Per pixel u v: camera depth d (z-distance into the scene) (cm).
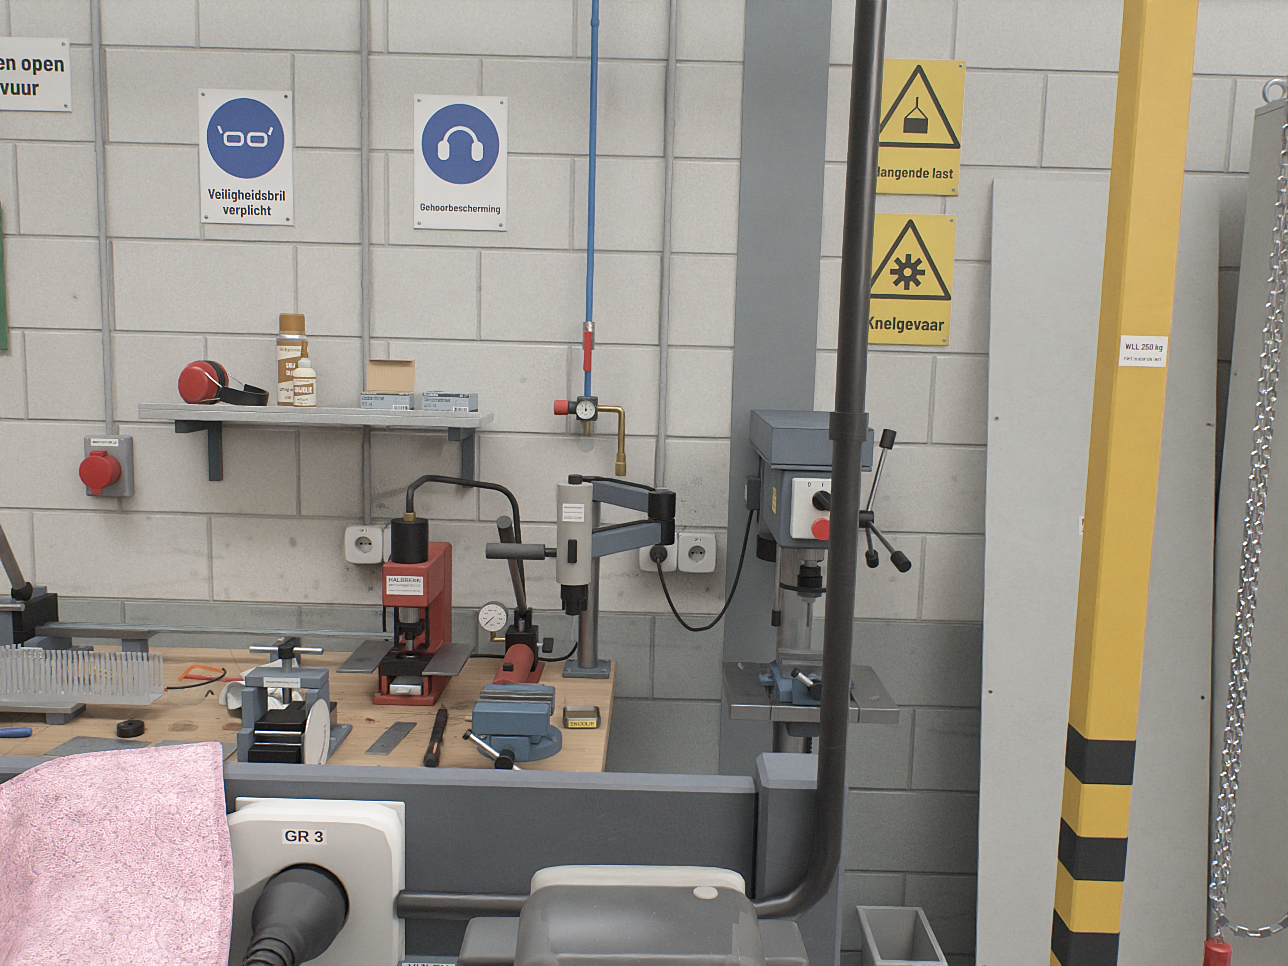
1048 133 241.1
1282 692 214.6
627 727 258.5
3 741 194.7
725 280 245.4
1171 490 240.3
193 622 255.7
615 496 229.0
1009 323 240.9
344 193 243.3
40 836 50.1
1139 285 167.4
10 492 252.1
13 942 47.3
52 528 253.2
